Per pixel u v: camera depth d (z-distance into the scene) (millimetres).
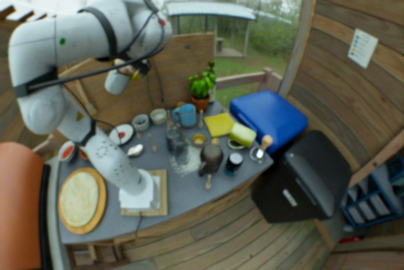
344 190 414
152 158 575
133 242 828
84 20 87
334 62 496
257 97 924
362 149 449
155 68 553
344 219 829
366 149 412
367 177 620
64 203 367
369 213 423
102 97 546
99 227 355
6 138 383
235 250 925
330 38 430
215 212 1186
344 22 261
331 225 857
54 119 112
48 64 79
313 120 842
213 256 900
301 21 550
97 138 272
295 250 809
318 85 699
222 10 4043
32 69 58
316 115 800
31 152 381
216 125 692
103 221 375
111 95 566
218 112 779
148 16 174
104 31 118
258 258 840
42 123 94
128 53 241
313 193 465
